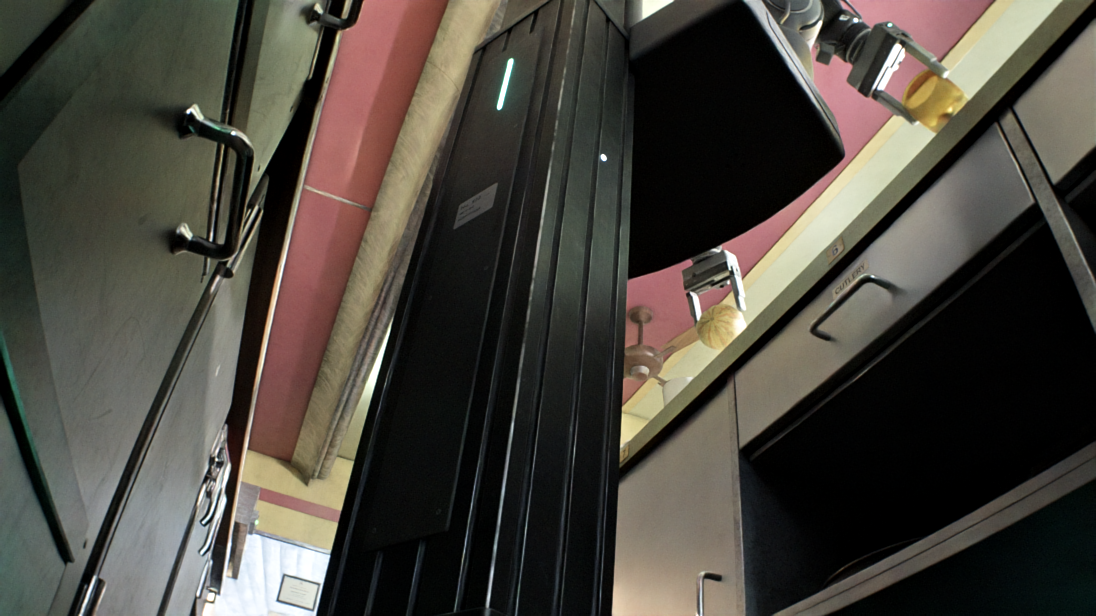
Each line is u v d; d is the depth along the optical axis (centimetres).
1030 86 79.5
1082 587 82.4
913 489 119.7
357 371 445.4
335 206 353.7
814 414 105.1
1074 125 71.8
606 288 62.5
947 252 85.9
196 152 44.1
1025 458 110.7
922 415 103.5
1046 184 73.8
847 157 331.4
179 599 129.0
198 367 80.7
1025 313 86.0
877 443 109.7
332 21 65.0
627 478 151.9
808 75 90.5
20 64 21.1
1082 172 71.0
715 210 100.7
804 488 117.5
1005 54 282.5
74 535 42.8
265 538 516.5
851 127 319.1
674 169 96.1
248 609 484.2
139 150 33.5
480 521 43.7
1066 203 72.9
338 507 550.6
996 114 84.0
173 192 42.1
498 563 41.5
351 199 349.7
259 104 57.7
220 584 223.8
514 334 52.0
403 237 355.8
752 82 85.5
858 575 83.1
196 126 39.3
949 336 90.4
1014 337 89.5
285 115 78.3
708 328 150.6
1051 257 78.8
